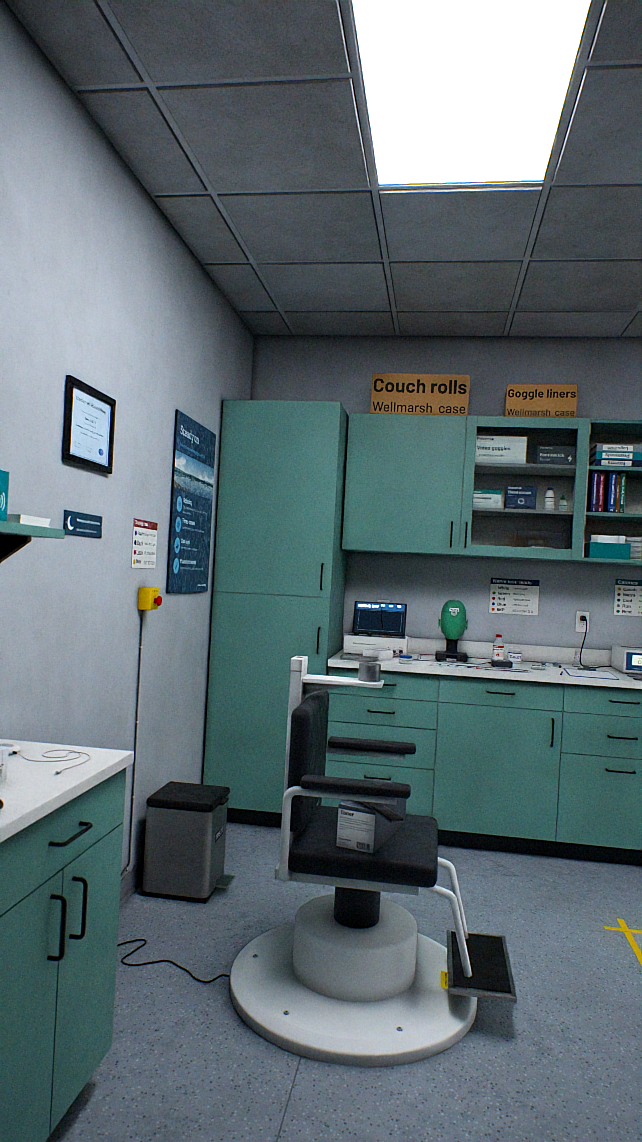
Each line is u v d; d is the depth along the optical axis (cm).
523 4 179.8
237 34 193.3
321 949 224.6
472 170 253.6
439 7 182.2
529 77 205.6
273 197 276.7
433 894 314.0
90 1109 180.3
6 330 194.9
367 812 221.7
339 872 218.3
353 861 218.0
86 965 171.6
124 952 253.9
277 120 229.3
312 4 181.7
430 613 425.8
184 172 262.4
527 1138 178.5
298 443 377.1
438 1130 179.5
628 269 322.2
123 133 240.6
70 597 236.8
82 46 201.0
